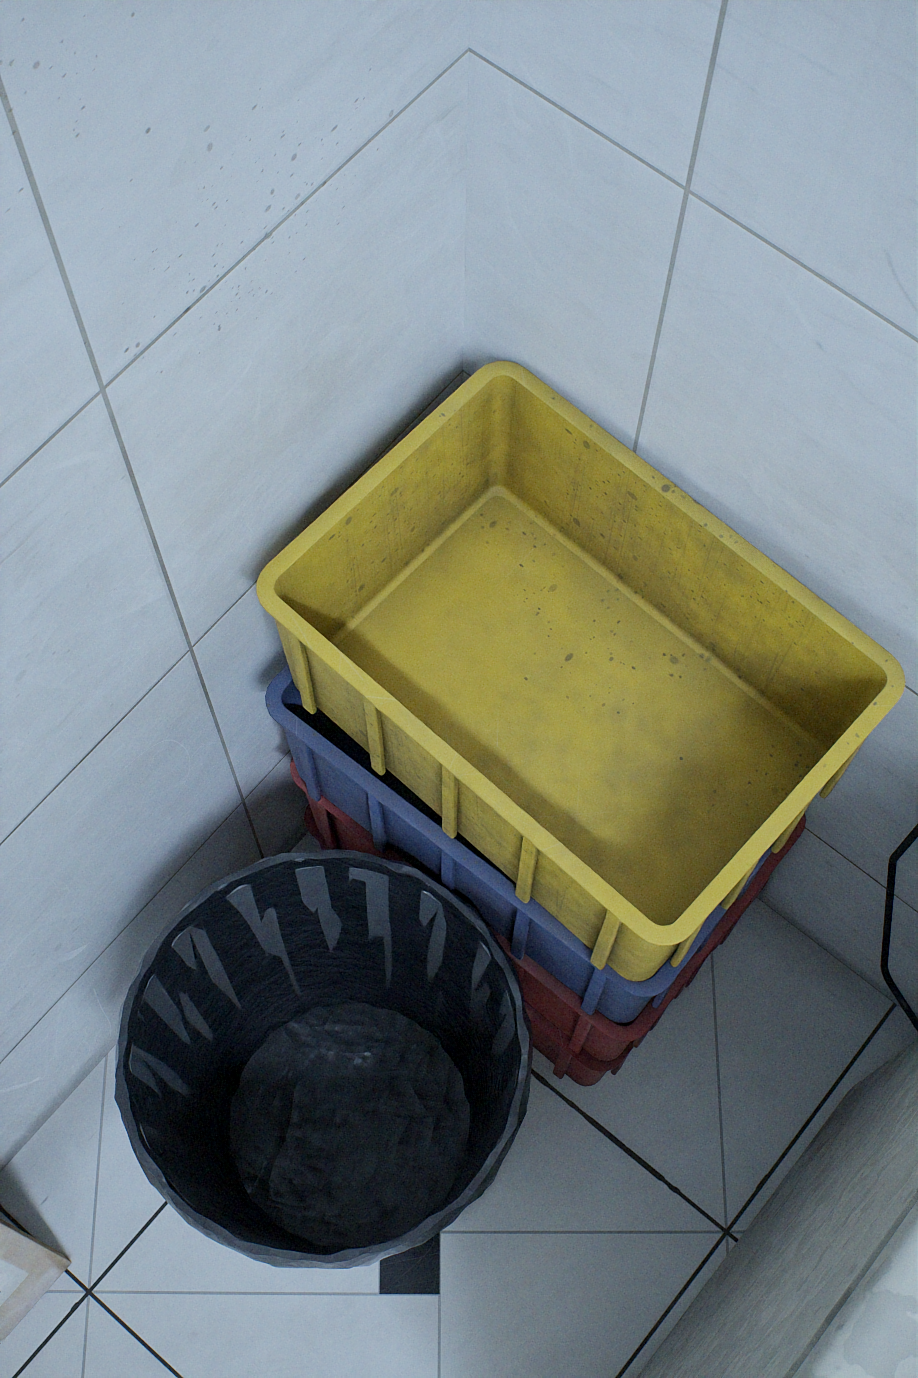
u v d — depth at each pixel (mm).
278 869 1398
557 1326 1645
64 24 719
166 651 1226
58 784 1218
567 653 1353
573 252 1117
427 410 1346
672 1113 1724
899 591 1158
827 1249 1071
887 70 810
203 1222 1277
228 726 1429
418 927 1491
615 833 1296
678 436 1203
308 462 1221
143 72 784
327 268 1056
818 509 1150
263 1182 1689
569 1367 1631
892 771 1371
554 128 1027
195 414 1036
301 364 1112
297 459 1202
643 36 910
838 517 1141
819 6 809
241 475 1143
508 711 1334
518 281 1192
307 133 936
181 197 875
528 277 1179
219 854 1632
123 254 865
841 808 1493
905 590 1152
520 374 1263
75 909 1405
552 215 1100
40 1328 1641
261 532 1231
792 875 1694
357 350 1168
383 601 1370
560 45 964
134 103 793
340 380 1177
